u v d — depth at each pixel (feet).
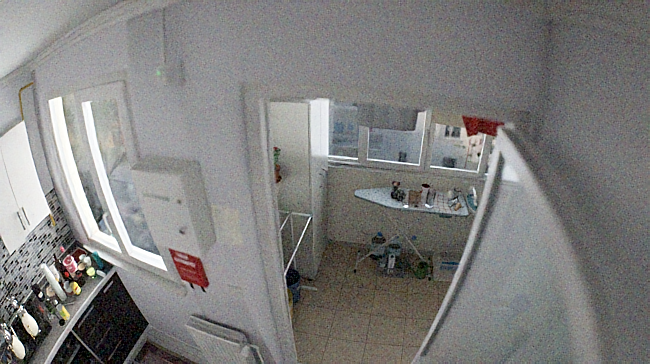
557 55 1.996
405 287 9.570
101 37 3.138
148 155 3.887
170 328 6.869
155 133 3.690
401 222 10.503
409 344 7.538
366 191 9.443
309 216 8.094
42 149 4.941
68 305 4.479
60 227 5.754
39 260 4.711
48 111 4.375
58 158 4.971
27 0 0.665
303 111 7.130
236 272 4.611
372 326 8.243
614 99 1.145
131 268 5.670
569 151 1.928
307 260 9.391
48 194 5.285
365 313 8.703
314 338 7.903
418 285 9.604
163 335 7.376
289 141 7.584
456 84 2.607
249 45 2.877
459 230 10.121
